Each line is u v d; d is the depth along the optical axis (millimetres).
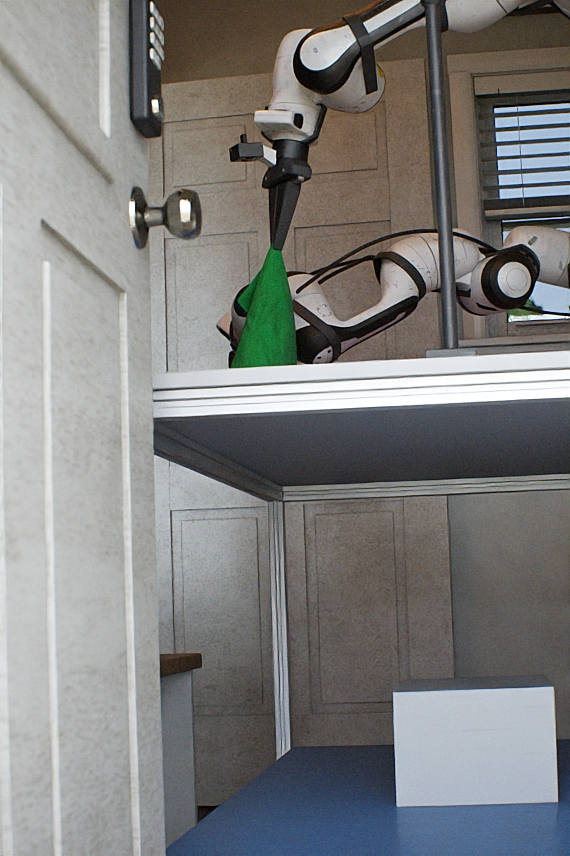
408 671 3761
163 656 2723
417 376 1676
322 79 2137
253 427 2119
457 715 2230
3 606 1002
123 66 1453
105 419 1326
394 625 3776
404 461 2740
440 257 1711
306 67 2138
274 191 2276
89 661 1226
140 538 1436
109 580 1310
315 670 3808
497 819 2058
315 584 3834
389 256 2690
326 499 3230
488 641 3872
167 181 4039
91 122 1275
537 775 2203
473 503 3920
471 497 3923
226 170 4004
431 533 3782
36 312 1114
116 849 1278
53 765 1114
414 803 2224
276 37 4159
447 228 1711
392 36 2127
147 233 1490
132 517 1406
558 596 3856
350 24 2121
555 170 4037
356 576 3810
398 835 1958
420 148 3901
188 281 3989
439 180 1719
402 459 2698
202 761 3832
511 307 2707
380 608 3788
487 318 4043
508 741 2215
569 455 2736
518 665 3852
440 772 2224
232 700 3837
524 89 4023
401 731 2239
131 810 1364
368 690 3770
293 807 2263
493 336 4034
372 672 3774
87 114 1262
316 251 3928
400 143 3914
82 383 1250
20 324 1071
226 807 2286
